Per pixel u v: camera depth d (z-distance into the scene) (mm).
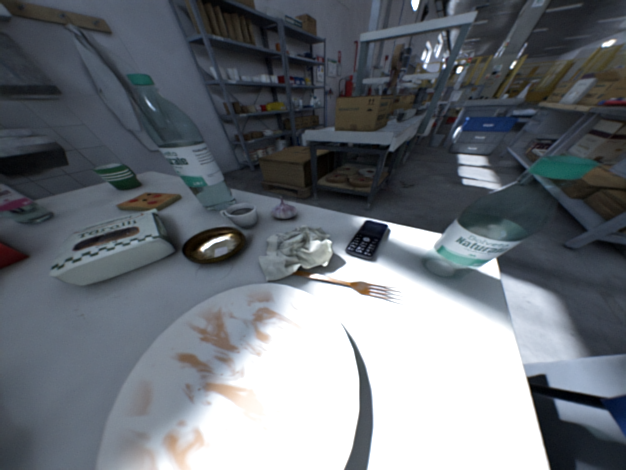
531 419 147
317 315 211
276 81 2488
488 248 187
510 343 192
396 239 341
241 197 523
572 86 1894
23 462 139
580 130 1486
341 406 147
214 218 431
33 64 1118
